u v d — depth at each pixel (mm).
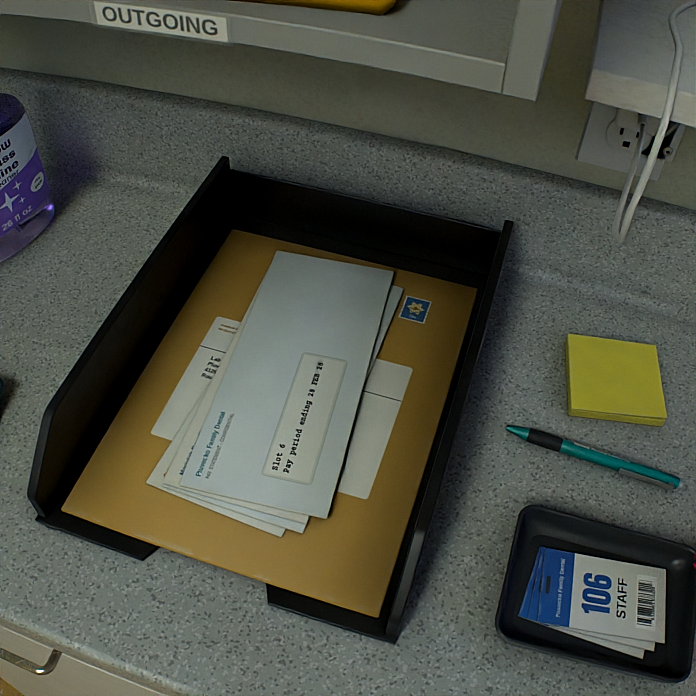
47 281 652
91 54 663
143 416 559
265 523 507
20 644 684
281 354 592
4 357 597
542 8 224
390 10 264
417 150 625
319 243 688
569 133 585
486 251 648
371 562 494
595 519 527
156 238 691
